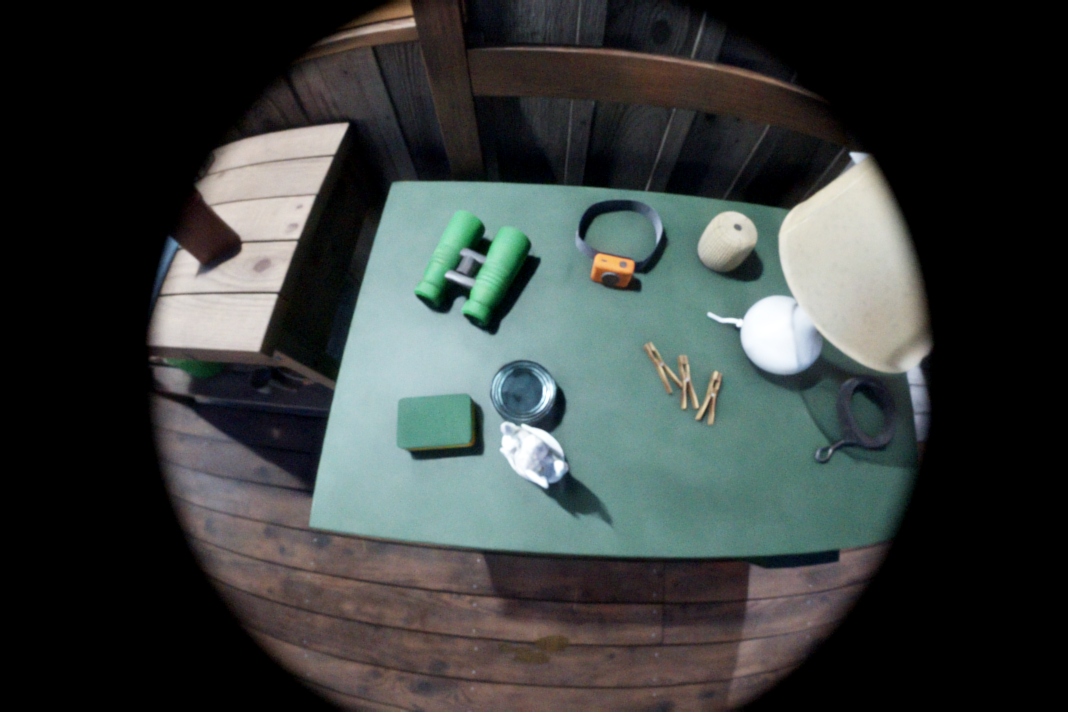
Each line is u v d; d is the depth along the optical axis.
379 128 0.599
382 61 0.476
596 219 0.566
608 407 0.466
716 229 0.482
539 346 0.493
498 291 0.479
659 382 0.478
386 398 0.468
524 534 0.415
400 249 0.545
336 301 0.638
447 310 0.511
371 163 0.678
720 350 0.494
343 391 0.470
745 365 0.486
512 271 0.491
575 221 0.564
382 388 0.472
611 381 0.478
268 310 0.444
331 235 0.601
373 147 0.640
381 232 0.557
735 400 0.470
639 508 0.425
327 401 1.014
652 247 0.549
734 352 0.493
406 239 0.552
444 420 0.427
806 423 0.459
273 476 1.204
